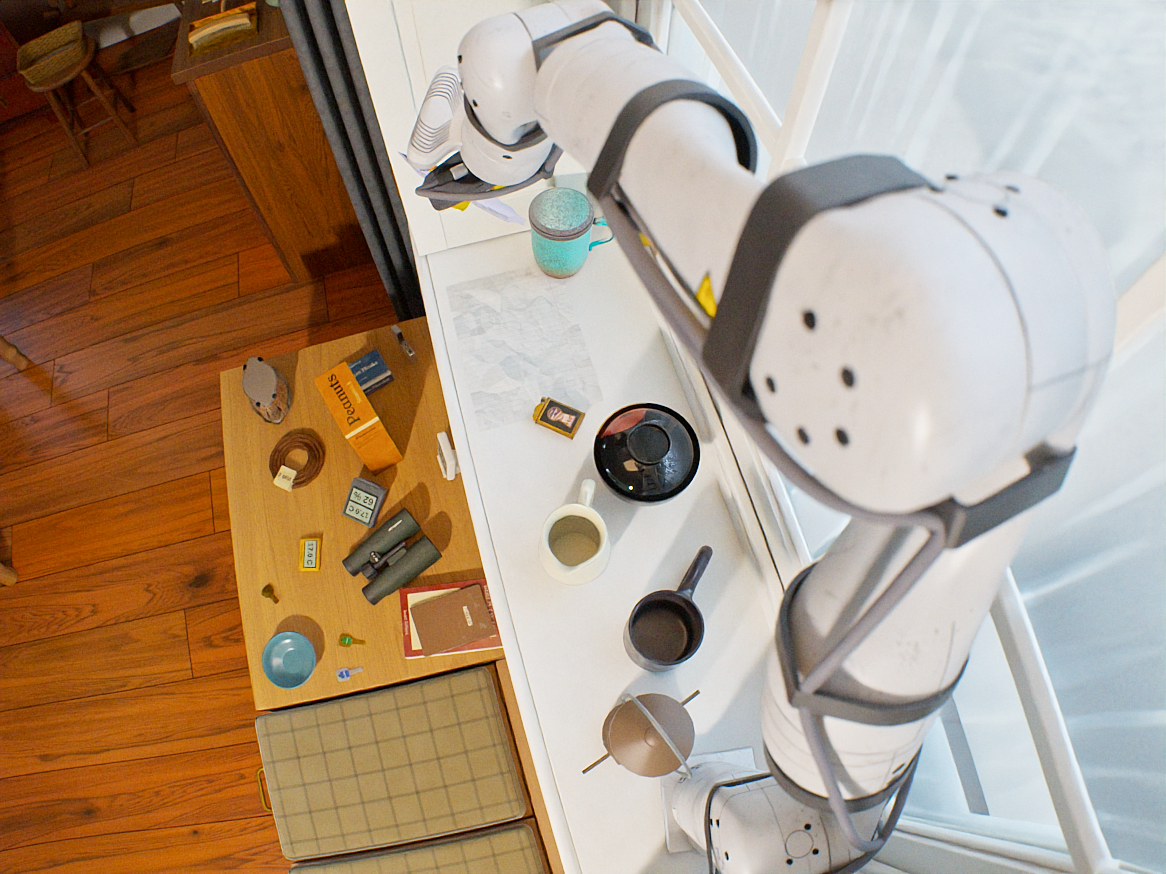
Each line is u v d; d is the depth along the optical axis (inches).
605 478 32.24
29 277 87.71
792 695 11.16
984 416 6.21
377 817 42.94
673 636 31.93
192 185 93.12
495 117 15.91
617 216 10.89
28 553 70.79
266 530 51.31
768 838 16.66
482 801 43.51
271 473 52.58
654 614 32.36
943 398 6.10
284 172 68.69
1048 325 6.32
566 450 35.96
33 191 95.26
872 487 7.21
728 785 19.66
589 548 33.63
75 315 84.45
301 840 42.07
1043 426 6.93
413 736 45.27
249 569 50.07
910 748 11.67
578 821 28.79
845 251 6.66
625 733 22.84
